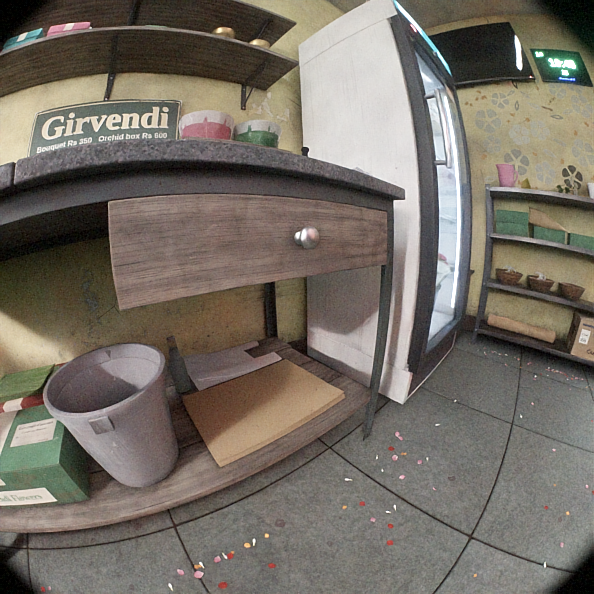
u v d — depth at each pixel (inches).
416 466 22.16
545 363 34.82
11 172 3.51
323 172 13.41
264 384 28.36
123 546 10.21
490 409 28.11
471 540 10.17
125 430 10.98
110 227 7.65
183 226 9.73
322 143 35.17
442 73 25.24
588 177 19.10
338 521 16.80
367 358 37.28
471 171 48.17
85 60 10.57
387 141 25.99
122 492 11.61
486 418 26.54
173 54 17.57
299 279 47.04
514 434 21.26
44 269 19.28
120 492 11.54
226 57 21.25
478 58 26.99
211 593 8.25
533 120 26.34
